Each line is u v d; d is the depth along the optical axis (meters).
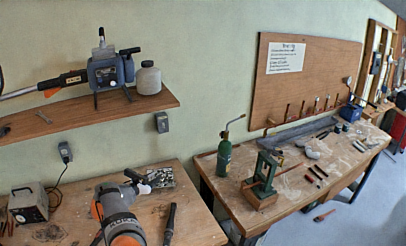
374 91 2.117
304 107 1.663
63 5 0.729
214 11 1.036
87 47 0.874
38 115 0.788
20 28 0.675
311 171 1.281
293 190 1.164
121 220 0.655
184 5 0.963
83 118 0.768
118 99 0.904
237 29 1.136
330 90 1.728
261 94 1.401
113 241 0.560
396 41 1.912
